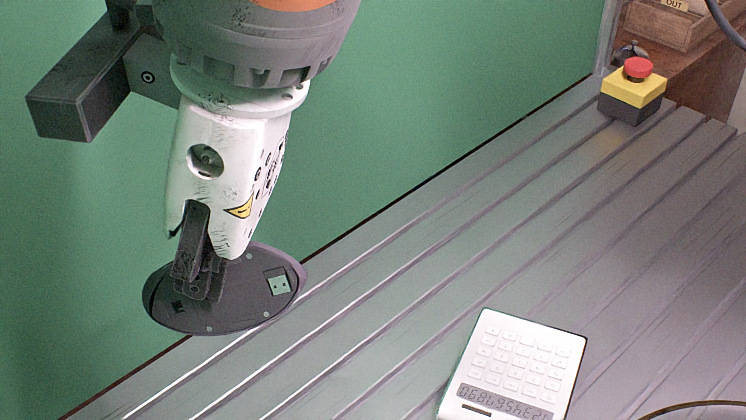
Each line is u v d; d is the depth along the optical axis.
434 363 0.824
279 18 0.342
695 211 1.002
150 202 0.729
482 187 1.045
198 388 0.803
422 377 0.810
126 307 0.772
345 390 0.799
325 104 0.839
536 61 1.119
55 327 0.719
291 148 0.834
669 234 0.970
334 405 0.785
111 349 0.784
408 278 0.918
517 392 0.777
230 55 0.357
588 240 0.964
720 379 0.806
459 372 0.796
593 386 0.799
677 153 1.096
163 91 0.426
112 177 0.685
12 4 0.552
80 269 0.708
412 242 0.965
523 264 0.935
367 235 0.976
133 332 0.795
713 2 0.496
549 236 0.970
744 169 1.074
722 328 0.854
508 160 1.103
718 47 1.642
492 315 0.863
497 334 0.838
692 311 0.874
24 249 0.655
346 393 0.796
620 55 1.513
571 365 0.806
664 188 1.038
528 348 0.824
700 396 0.788
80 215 0.680
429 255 0.964
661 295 0.893
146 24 0.397
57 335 0.725
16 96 0.587
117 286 0.750
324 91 0.828
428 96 0.969
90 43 0.420
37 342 0.712
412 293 0.900
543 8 1.065
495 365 0.803
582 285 0.906
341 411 0.781
